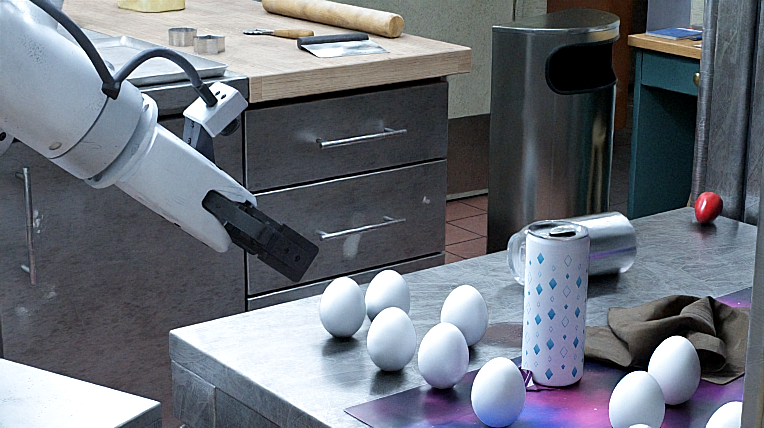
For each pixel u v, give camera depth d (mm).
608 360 1278
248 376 1257
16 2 944
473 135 5065
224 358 1295
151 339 2600
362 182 2813
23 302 2427
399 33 2970
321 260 2795
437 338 1205
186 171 998
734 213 1760
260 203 2677
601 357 1281
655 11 5557
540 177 3759
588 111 3750
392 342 1243
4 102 936
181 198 1000
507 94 3716
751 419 710
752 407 708
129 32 3013
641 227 1695
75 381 1392
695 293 1473
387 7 4733
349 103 2750
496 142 3764
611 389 1231
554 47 3665
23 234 2399
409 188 2889
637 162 3997
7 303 2410
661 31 3911
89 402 1345
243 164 2645
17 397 1354
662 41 3806
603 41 3724
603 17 3845
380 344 1246
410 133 2858
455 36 4919
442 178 2937
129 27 3076
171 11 3300
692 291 1479
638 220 1722
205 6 3379
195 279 2628
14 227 2386
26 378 1398
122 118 977
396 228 2893
